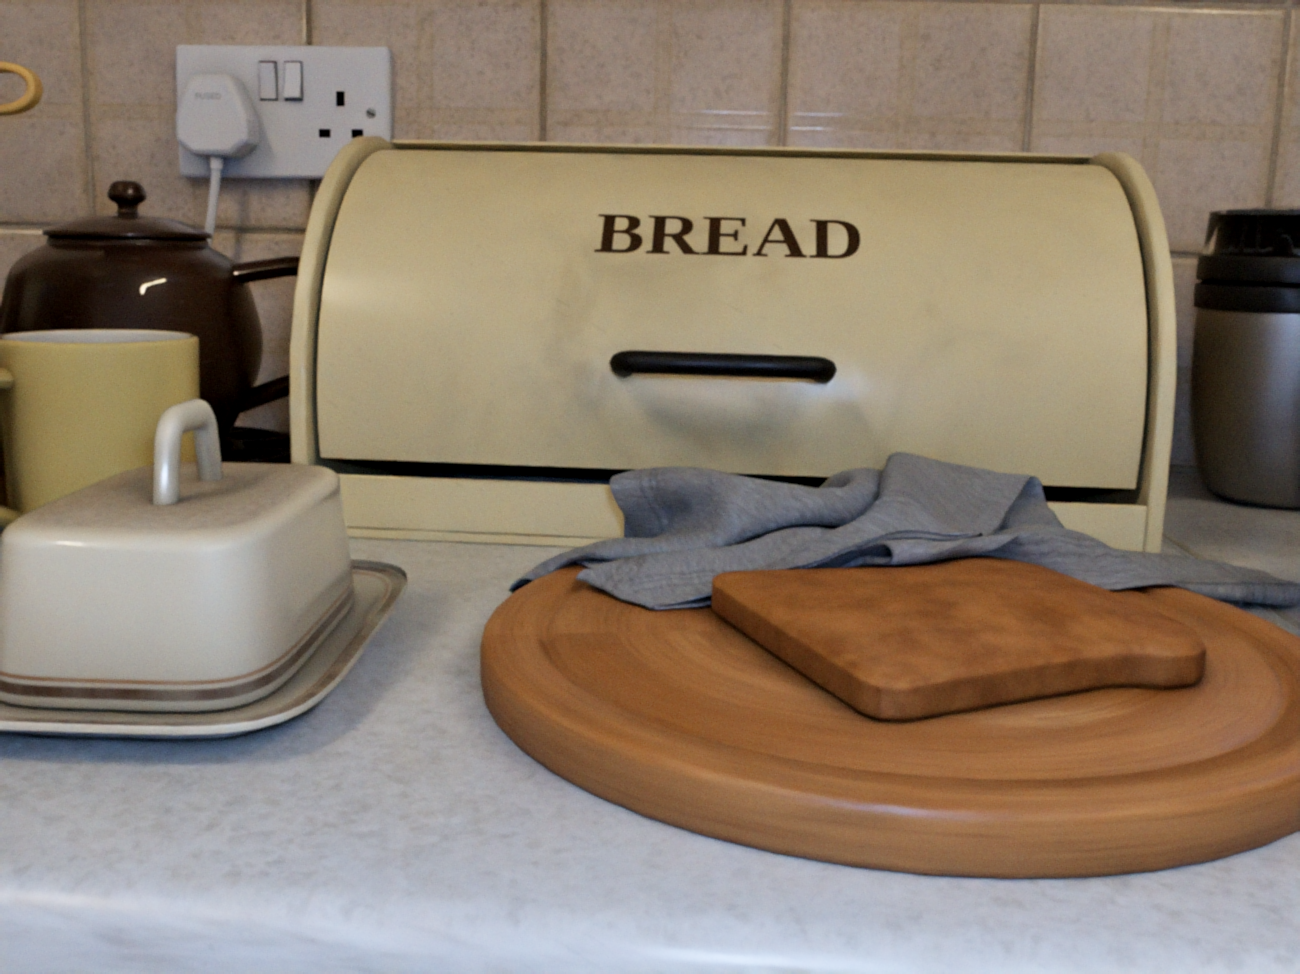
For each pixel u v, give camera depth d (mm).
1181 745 313
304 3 819
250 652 352
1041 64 791
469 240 590
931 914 265
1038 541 450
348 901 266
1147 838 281
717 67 806
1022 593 384
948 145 804
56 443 502
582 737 317
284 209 845
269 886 269
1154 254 562
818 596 384
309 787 319
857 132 807
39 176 853
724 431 572
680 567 446
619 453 579
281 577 370
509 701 347
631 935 259
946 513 486
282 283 854
